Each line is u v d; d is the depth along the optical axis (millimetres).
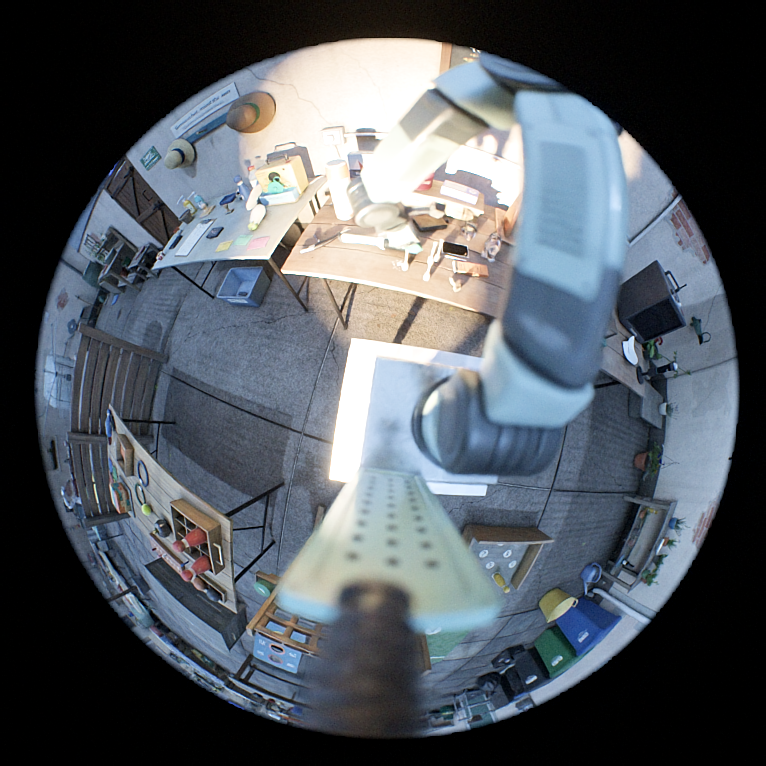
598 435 1323
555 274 90
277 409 1384
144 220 759
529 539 1026
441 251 714
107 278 1109
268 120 337
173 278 1601
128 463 558
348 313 1467
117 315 1618
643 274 434
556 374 113
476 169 618
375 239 676
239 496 1296
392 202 239
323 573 87
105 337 616
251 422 1372
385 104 336
